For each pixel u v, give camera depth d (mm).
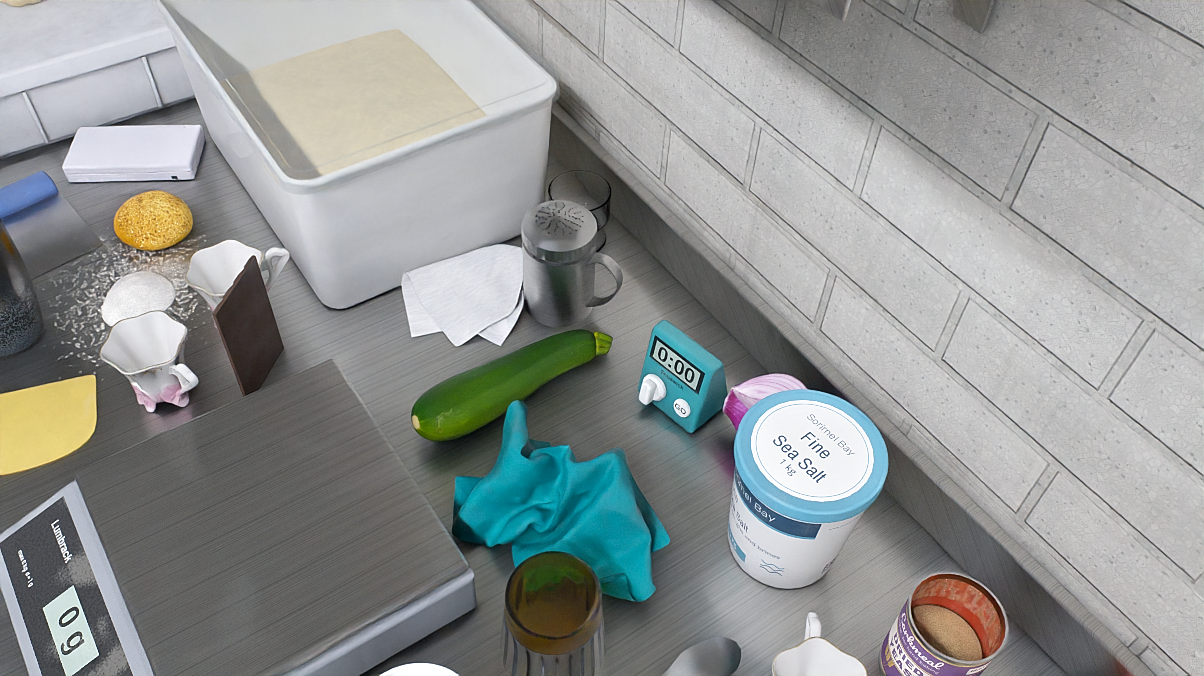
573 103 1082
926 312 749
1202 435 592
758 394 866
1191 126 521
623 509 777
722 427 897
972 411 751
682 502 844
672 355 861
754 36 785
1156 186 552
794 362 895
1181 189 540
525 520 784
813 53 737
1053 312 648
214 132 1089
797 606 786
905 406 815
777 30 760
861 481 708
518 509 809
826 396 757
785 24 749
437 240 979
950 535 807
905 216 726
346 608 697
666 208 997
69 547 742
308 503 751
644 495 848
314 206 862
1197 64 506
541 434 885
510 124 928
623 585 764
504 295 987
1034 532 748
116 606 708
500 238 1033
